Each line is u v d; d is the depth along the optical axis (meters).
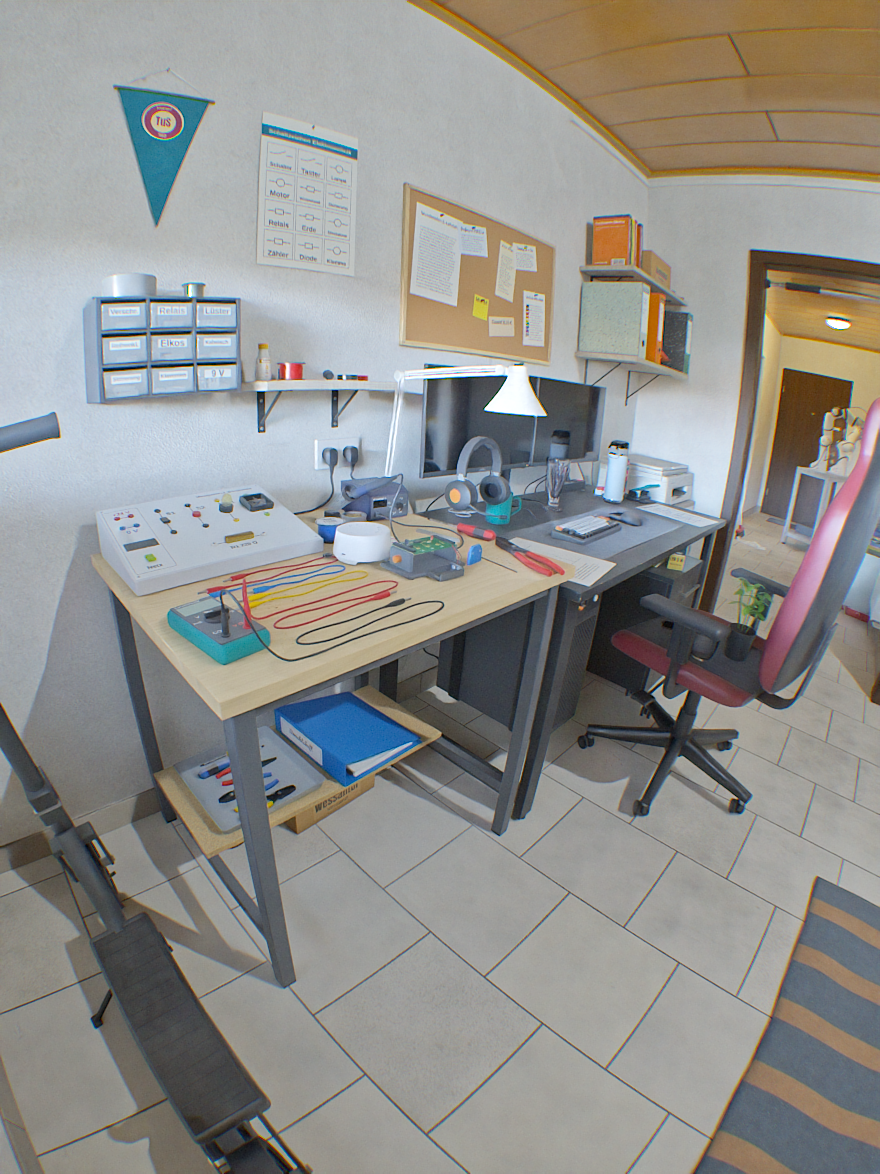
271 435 1.285
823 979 0.797
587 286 1.892
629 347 1.852
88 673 1.160
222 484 1.244
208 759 1.352
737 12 0.665
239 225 1.013
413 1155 0.620
